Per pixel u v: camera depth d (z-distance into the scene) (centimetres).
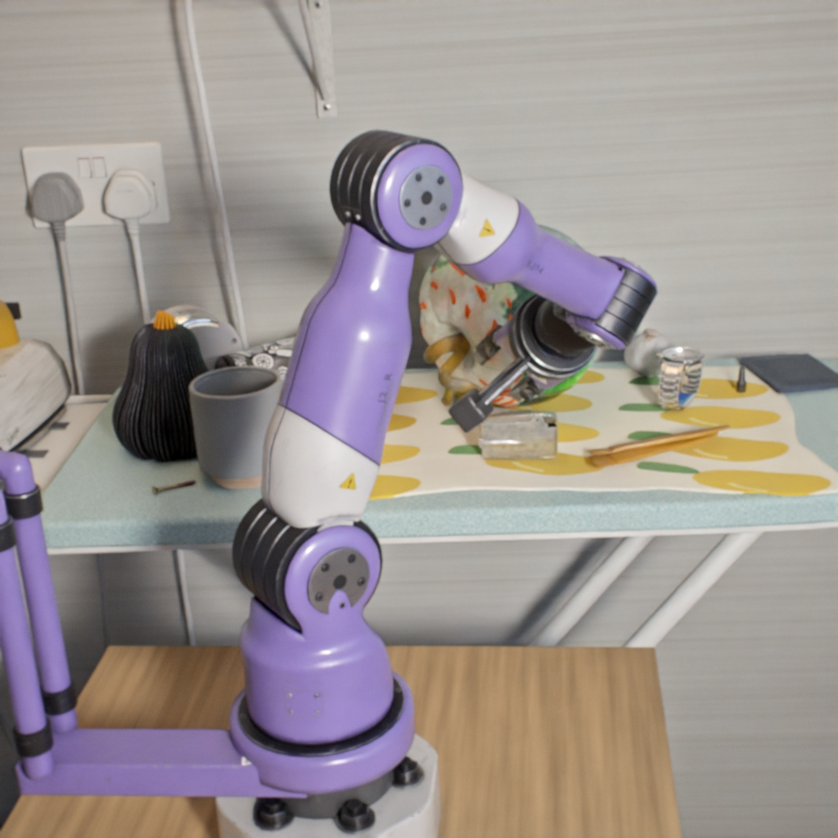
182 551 151.2
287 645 78.9
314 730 80.0
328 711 79.7
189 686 105.9
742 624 155.1
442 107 133.9
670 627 119.1
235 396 108.2
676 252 138.6
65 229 137.6
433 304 121.3
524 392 112.6
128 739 84.6
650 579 153.4
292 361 77.2
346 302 75.4
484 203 78.1
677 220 137.3
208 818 90.6
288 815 83.0
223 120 135.3
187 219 139.4
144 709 103.2
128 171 135.6
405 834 82.6
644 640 119.7
